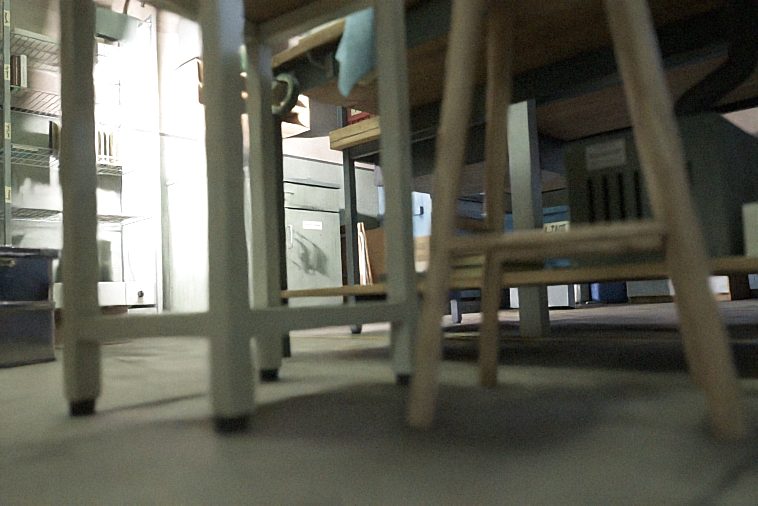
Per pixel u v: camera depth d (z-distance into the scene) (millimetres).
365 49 1306
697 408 709
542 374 1066
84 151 895
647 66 640
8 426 807
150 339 769
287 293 1633
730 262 903
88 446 662
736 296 5130
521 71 1740
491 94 911
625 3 661
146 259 3765
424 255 2832
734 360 1133
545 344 1675
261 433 686
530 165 1990
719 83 1185
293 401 901
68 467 575
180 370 1441
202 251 3591
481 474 489
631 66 651
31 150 3029
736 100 2317
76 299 868
